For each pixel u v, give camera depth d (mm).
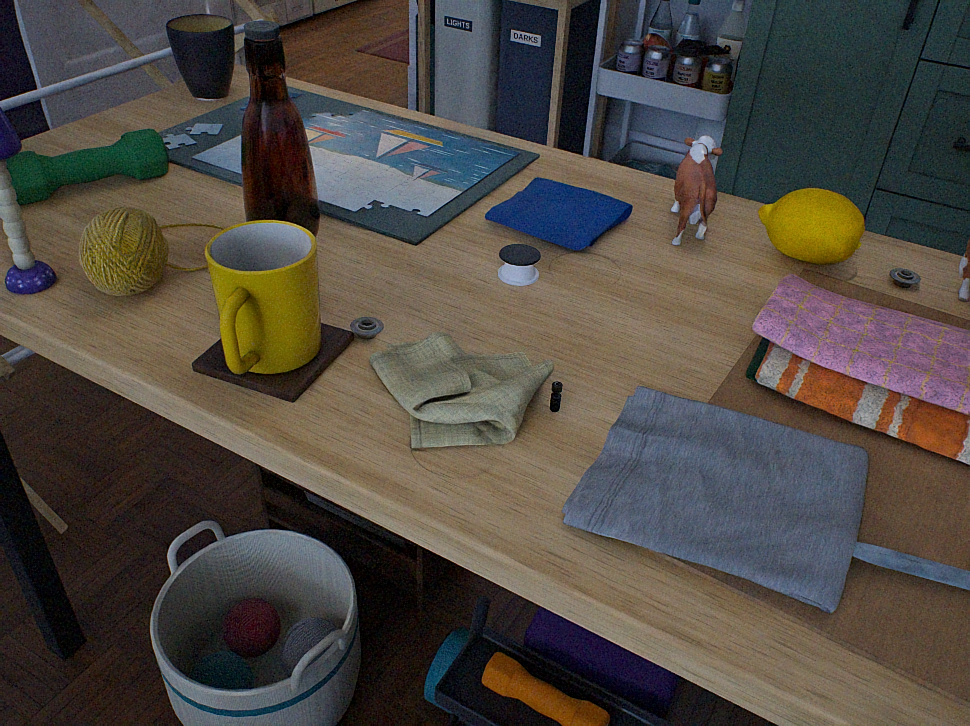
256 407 650
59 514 1528
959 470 618
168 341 712
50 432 1697
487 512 573
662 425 636
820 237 813
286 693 1078
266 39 715
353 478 593
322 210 900
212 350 690
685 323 765
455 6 2307
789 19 1809
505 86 2353
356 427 636
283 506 1451
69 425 1716
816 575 514
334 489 603
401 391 653
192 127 1063
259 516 1543
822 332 687
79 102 2826
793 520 553
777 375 663
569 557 545
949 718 465
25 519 1139
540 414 656
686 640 499
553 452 623
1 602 1375
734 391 681
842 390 653
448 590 1428
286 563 1304
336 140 1043
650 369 708
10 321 732
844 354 665
